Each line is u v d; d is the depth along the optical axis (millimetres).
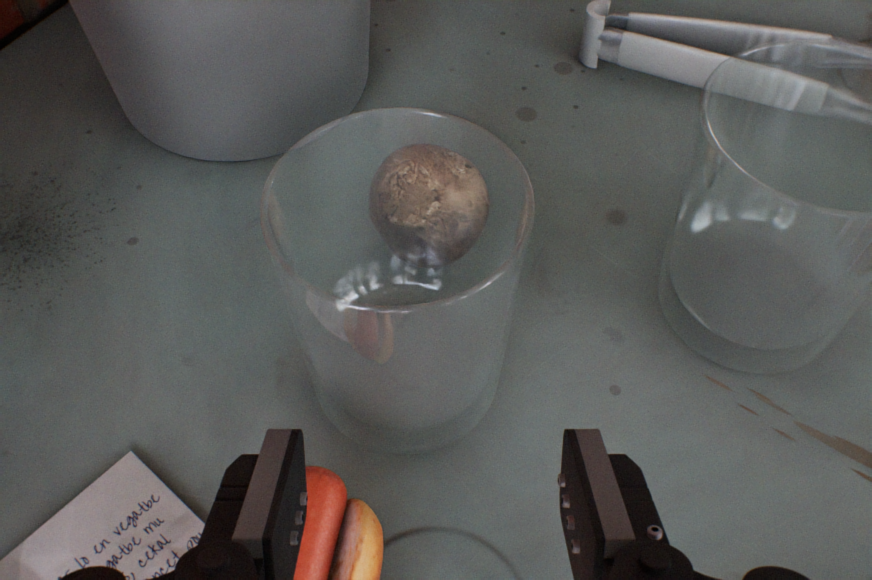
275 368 321
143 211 369
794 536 281
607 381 316
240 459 174
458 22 445
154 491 290
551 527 284
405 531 283
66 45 437
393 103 408
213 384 317
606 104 406
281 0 322
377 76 420
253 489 158
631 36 399
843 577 273
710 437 302
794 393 313
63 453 301
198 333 331
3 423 308
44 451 302
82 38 440
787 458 297
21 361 324
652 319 333
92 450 302
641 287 342
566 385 316
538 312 335
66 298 341
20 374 321
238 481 167
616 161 384
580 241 356
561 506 183
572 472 169
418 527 284
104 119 403
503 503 289
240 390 316
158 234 361
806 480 293
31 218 367
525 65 424
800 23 442
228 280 346
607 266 348
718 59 389
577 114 402
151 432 306
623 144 390
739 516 285
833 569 274
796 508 287
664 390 314
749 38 404
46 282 346
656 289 341
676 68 400
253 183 378
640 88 413
